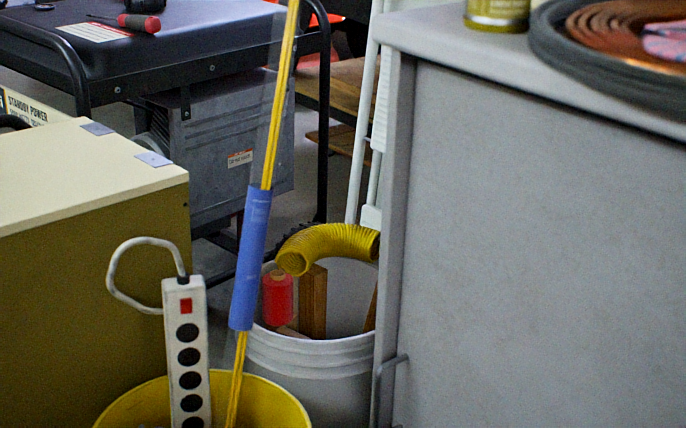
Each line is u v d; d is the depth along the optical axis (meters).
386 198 1.115
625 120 0.764
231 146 1.799
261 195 1.084
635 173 0.839
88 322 1.187
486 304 1.055
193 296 1.125
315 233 1.557
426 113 1.053
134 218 1.181
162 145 1.917
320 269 1.561
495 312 1.046
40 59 1.603
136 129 2.150
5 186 1.153
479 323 1.074
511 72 0.851
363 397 1.439
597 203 0.884
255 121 1.829
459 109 1.007
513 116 0.944
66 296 1.147
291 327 1.516
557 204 0.926
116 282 1.197
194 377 1.179
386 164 1.097
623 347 0.905
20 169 1.208
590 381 0.953
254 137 1.842
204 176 1.769
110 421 1.185
